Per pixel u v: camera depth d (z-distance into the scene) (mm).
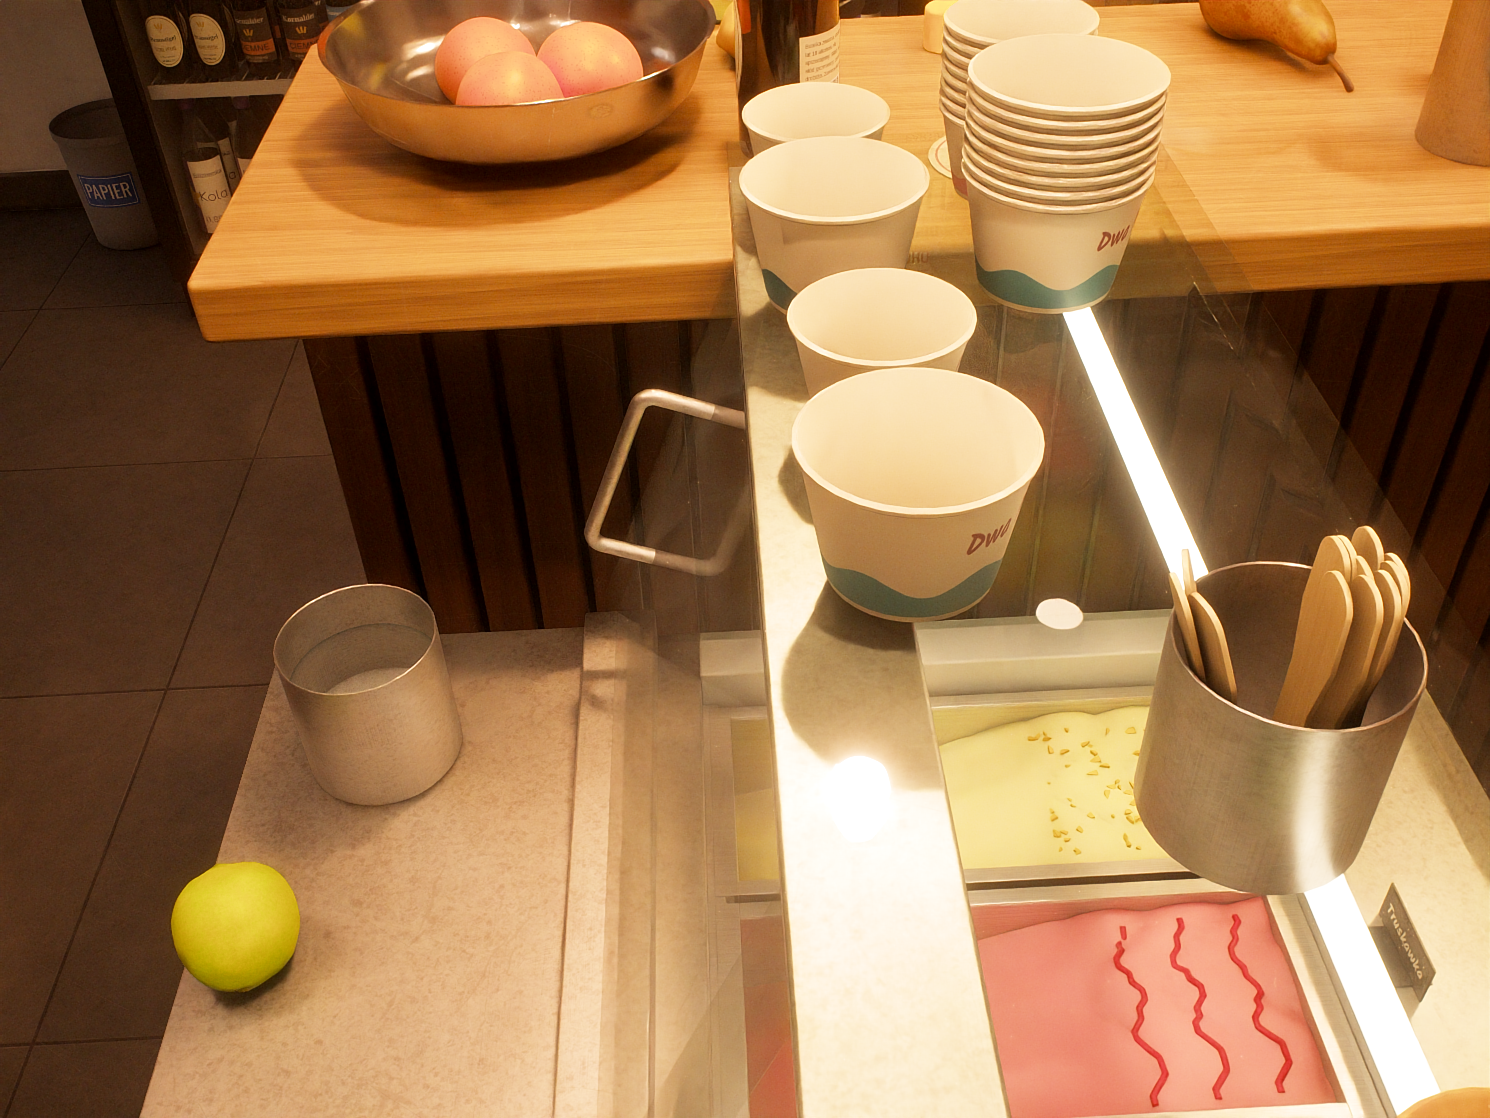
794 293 637
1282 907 877
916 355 600
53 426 2737
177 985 1773
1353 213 878
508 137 885
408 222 909
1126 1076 810
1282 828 378
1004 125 590
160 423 2734
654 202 919
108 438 2700
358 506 1199
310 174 968
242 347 2939
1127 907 894
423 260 869
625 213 909
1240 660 428
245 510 2515
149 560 2416
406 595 915
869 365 534
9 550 2449
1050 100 648
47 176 3409
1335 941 400
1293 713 389
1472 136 913
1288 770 364
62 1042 1717
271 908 787
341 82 913
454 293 868
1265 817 377
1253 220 875
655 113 925
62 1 3154
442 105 864
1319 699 373
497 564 1247
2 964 1805
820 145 662
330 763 887
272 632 2267
